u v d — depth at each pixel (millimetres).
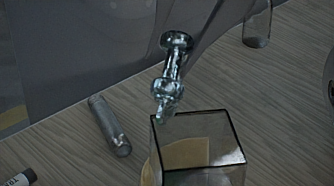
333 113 645
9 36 2429
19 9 1223
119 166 700
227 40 915
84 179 682
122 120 765
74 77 1162
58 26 1121
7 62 2283
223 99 801
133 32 947
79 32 1069
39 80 1301
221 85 826
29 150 718
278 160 710
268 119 770
